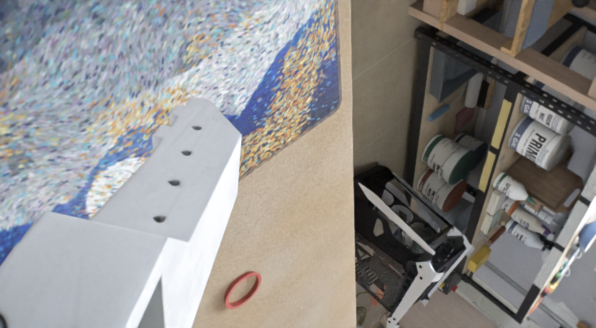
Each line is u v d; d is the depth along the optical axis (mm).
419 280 2195
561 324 3192
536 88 1816
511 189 2251
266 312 591
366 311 3775
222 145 102
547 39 2261
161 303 69
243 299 530
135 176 89
